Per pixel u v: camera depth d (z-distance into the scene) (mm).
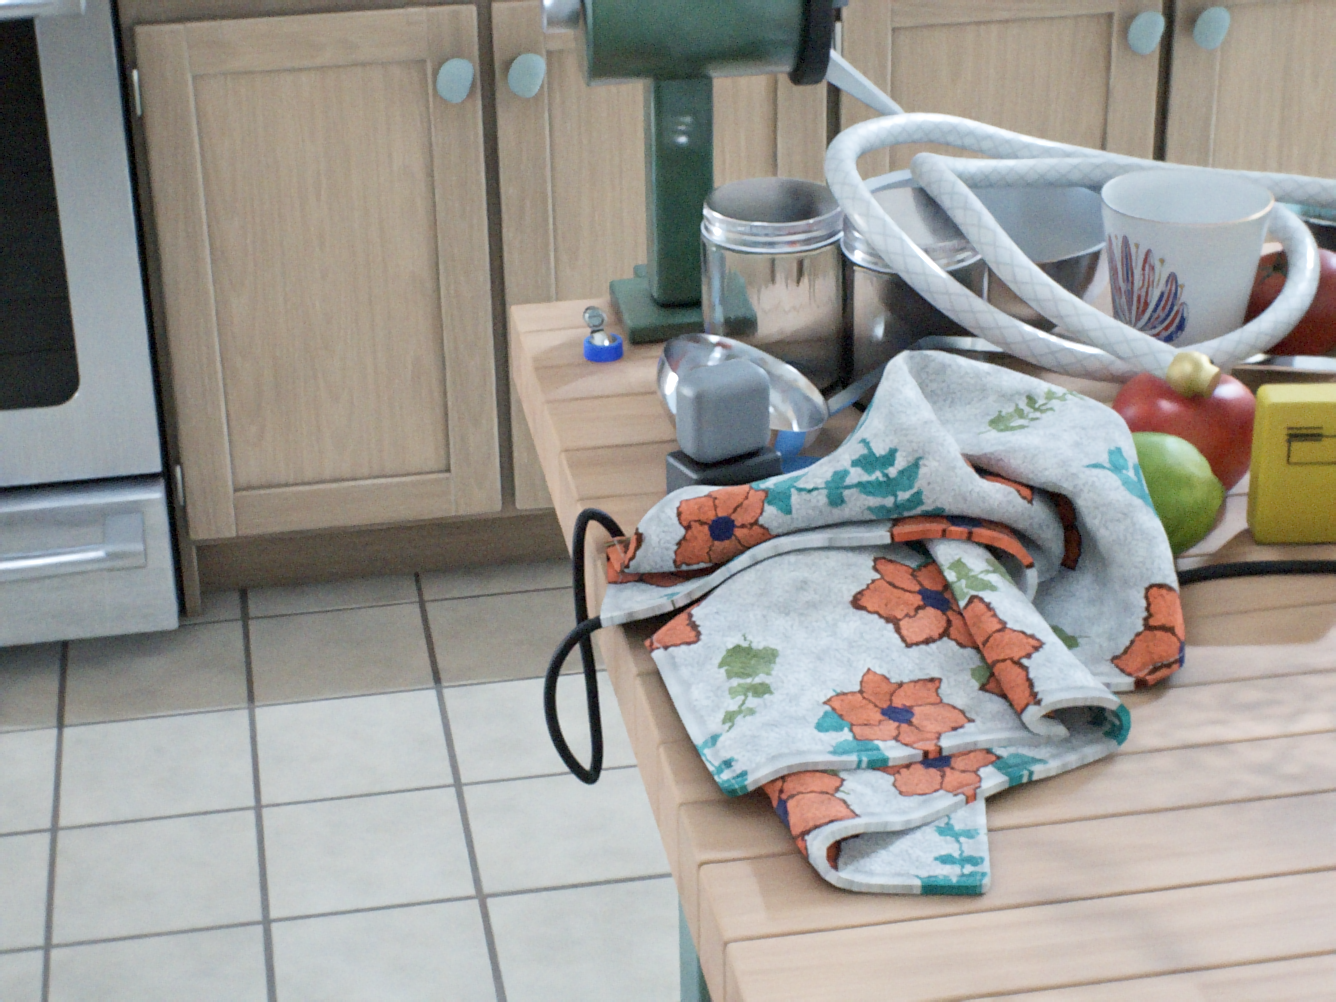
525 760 2742
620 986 2390
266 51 2726
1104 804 995
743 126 2862
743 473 1168
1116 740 1025
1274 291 1337
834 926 929
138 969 2426
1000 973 901
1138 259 1292
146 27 2695
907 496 1096
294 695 2871
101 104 2668
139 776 2727
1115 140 2937
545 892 2525
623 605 1114
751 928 927
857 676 1043
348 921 2488
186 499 2928
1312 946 912
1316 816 985
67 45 2636
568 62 2797
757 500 1112
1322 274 1336
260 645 2973
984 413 1151
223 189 2790
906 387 1119
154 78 2718
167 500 2926
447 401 2935
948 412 1150
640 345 1406
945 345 1257
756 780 986
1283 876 953
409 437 2952
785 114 2856
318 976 2411
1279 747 1030
